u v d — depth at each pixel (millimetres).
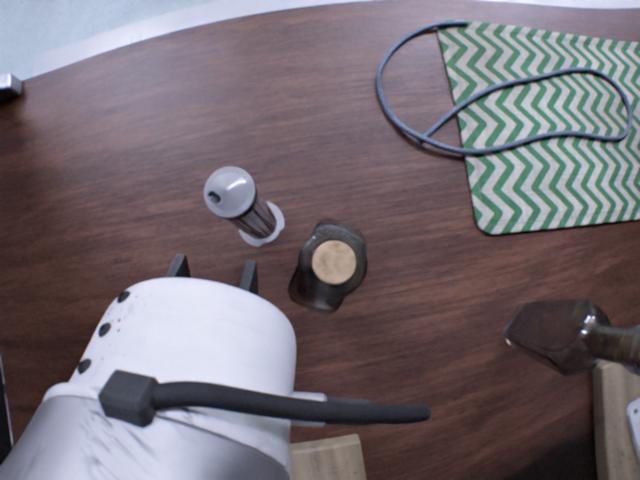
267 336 109
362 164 292
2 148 281
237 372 94
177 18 305
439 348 278
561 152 299
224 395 71
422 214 290
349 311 279
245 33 302
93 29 1168
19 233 273
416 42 308
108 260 275
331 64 301
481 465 268
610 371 265
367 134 295
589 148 302
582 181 297
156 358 88
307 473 247
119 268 274
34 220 275
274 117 294
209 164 287
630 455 257
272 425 89
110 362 87
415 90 302
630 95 313
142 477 55
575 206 294
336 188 289
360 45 305
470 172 292
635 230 299
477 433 271
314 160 291
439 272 285
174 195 283
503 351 280
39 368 260
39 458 54
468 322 282
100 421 61
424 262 285
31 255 271
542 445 272
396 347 277
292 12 306
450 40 306
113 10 1181
